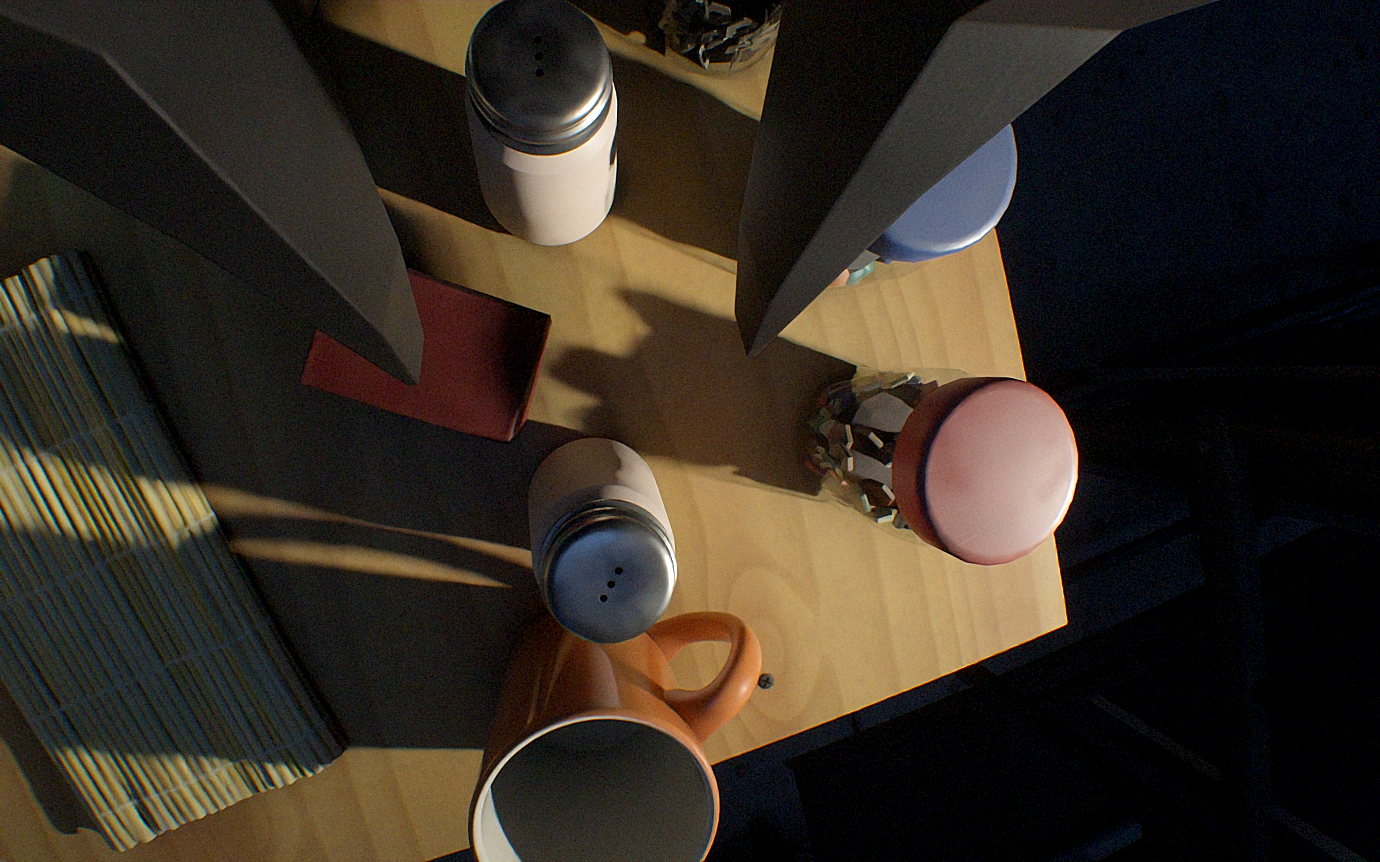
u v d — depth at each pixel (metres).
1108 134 1.255
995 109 0.054
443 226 0.251
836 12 0.062
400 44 0.242
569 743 0.271
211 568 0.238
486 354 0.208
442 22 0.244
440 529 0.261
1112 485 1.327
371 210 0.079
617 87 0.258
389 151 0.245
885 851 1.305
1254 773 0.568
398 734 0.266
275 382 0.246
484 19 0.147
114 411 0.226
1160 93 1.270
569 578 0.160
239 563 0.244
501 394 0.210
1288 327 1.209
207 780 0.243
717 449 0.278
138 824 0.239
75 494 0.229
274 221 0.056
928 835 1.320
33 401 0.224
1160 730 0.764
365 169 0.079
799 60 0.071
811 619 0.293
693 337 0.272
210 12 0.050
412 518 0.259
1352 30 1.359
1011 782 1.345
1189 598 1.389
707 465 0.278
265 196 0.055
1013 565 0.310
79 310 0.221
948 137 0.057
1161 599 1.380
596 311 0.265
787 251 0.076
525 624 0.271
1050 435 0.192
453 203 0.251
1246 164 1.325
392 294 0.081
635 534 0.163
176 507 0.234
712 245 0.270
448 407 0.208
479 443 0.261
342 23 0.238
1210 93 1.294
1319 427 0.452
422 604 0.263
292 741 0.245
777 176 0.078
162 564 0.235
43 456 0.225
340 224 0.069
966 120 0.055
